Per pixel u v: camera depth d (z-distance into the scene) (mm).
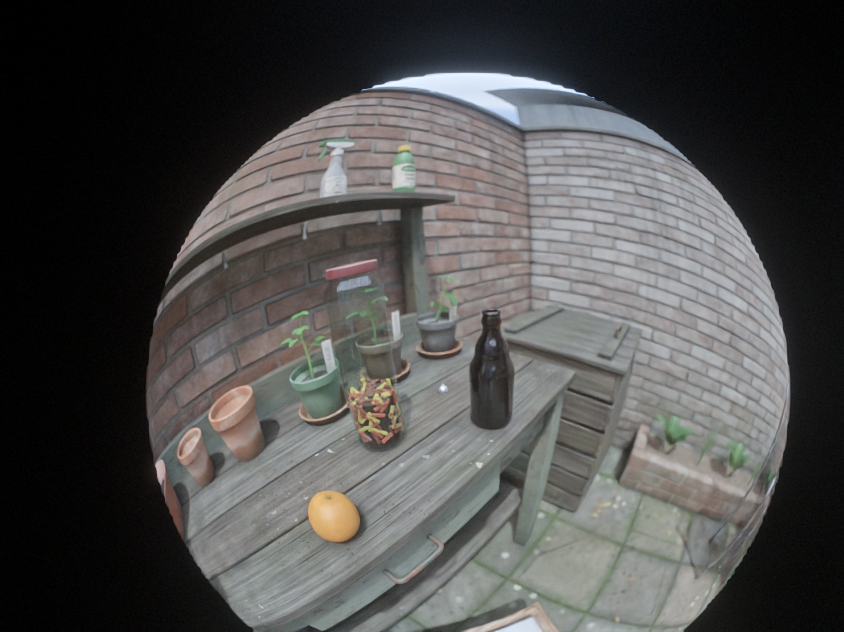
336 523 265
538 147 970
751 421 780
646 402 1316
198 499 269
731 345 802
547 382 633
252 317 495
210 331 395
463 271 1060
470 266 1070
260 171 271
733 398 873
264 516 301
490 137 820
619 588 765
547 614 743
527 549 1049
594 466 994
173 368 293
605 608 696
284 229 462
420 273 808
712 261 702
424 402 579
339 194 428
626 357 851
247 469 383
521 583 899
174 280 165
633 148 612
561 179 1034
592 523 1119
